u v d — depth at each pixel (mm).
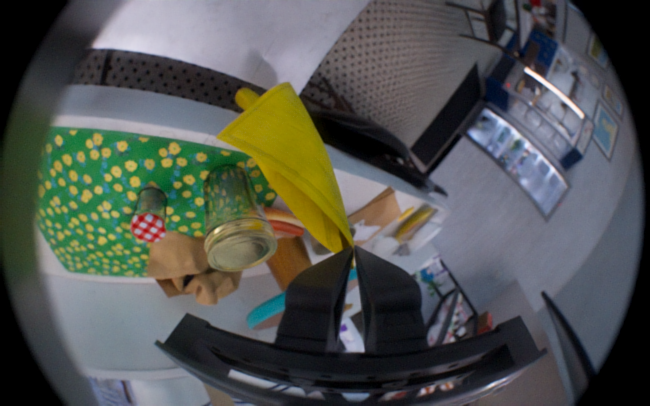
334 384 53
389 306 60
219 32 171
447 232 2470
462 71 1375
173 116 161
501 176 1851
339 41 841
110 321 158
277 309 241
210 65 207
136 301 235
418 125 1808
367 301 97
